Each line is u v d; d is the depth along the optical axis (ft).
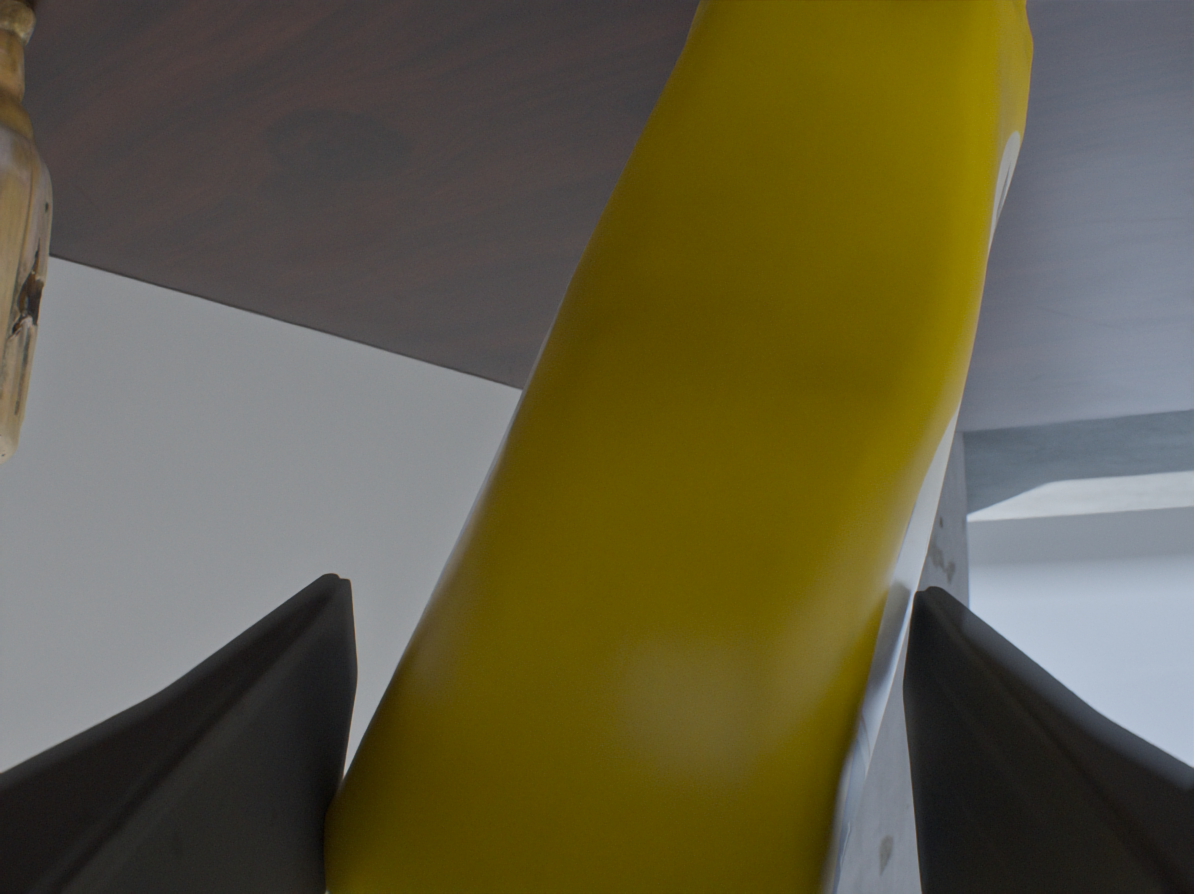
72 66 0.795
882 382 0.262
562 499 0.230
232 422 1.571
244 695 0.218
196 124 0.941
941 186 0.312
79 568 1.301
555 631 0.217
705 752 0.208
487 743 0.217
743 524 0.225
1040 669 0.230
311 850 0.257
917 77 0.319
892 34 0.323
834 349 0.267
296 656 0.251
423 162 1.064
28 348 0.658
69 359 1.315
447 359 1.979
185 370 1.497
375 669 1.792
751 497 0.228
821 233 0.298
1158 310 1.546
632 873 0.209
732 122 0.324
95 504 1.336
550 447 0.240
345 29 0.786
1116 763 0.183
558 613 0.219
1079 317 1.614
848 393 0.253
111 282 1.385
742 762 0.208
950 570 7.872
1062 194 1.102
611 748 0.210
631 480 0.231
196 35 0.773
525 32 0.804
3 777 0.167
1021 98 0.398
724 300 0.277
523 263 1.407
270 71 0.848
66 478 1.297
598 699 0.212
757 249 0.293
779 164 0.312
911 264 0.297
